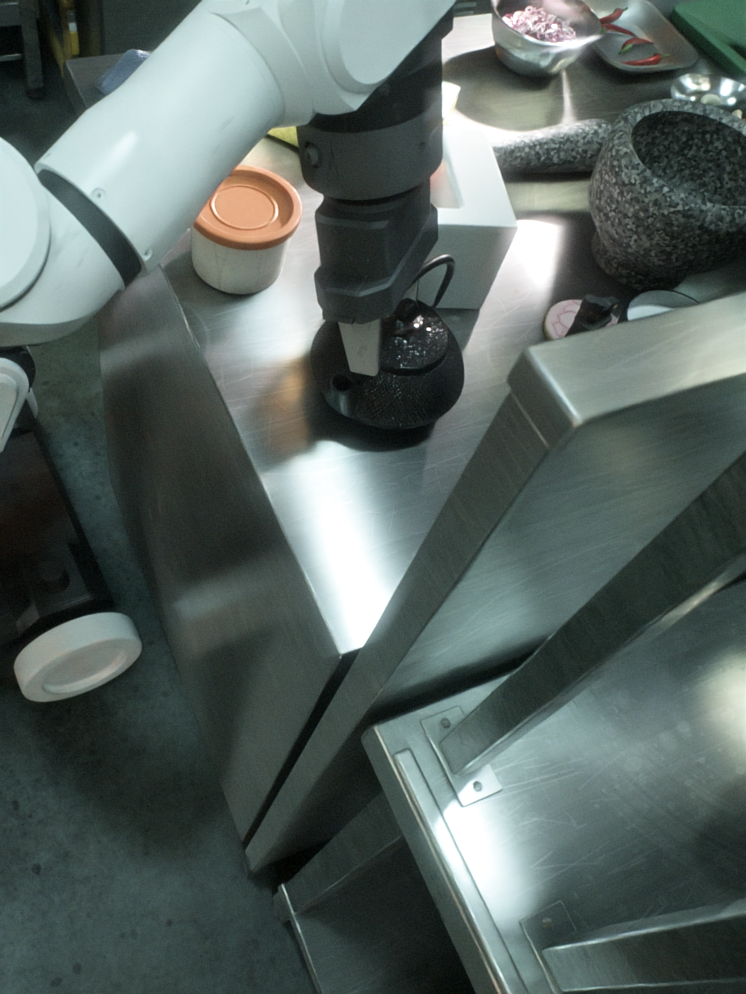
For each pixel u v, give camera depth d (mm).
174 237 409
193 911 1248
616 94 991
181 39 391
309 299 750
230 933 1239
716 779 561
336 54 389
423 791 525
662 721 579
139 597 1503
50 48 2335
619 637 345
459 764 522
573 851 525
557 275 809
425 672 533
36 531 1332
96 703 1393
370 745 567
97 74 885
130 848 1283
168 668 1440
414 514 643
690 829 541
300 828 970
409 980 1084
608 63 1007
